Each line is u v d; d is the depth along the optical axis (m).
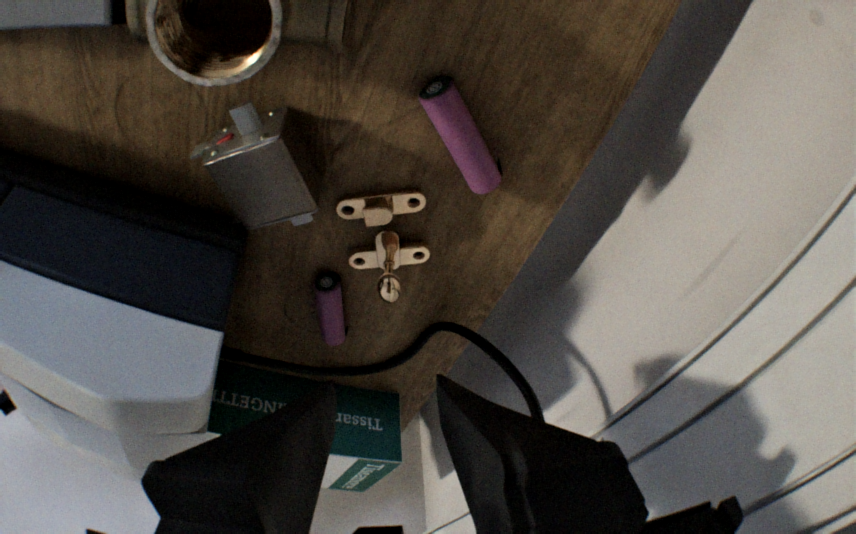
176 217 0.248
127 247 0.219
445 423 0.147
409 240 0.302
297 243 0.298
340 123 0.237
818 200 0.159
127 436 0.202
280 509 0.102
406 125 0.241
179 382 0.189
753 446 0.129
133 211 0.235
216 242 0.253
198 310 0.218
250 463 0.091
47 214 0.202
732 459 0.136
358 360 0.405
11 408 0.227
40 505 0.371
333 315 0.325
